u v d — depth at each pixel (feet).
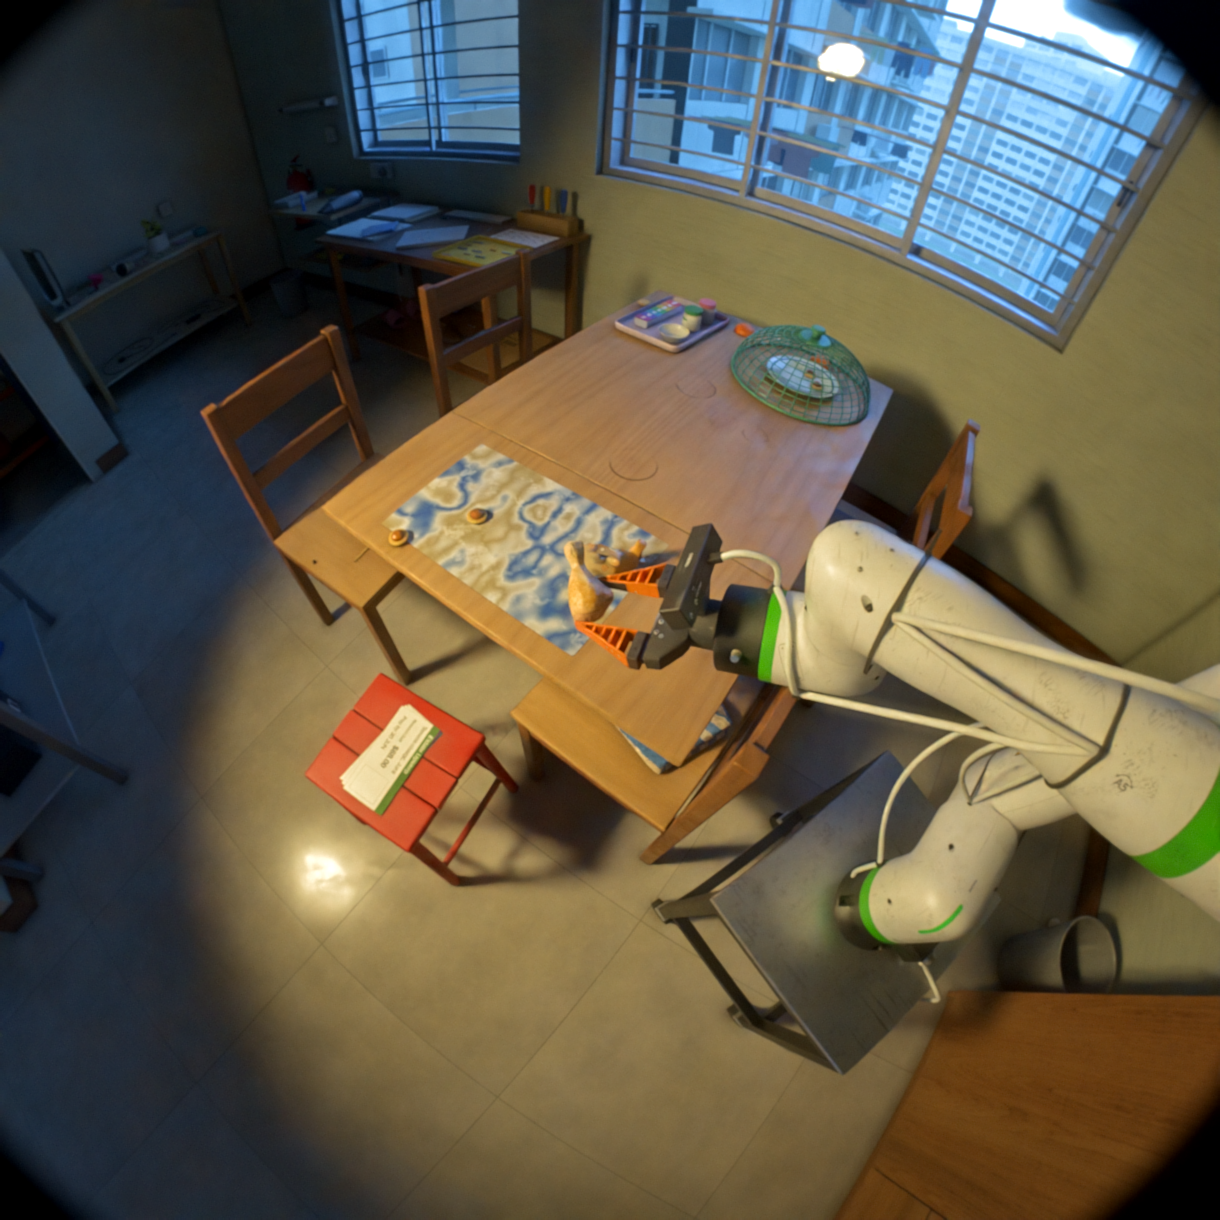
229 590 5.646
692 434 3.591
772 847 4.359
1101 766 0.852
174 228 7.903
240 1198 2.268
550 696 3.541
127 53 4.870
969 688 1.112
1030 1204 1.370
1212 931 2.157
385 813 3.036
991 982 3.467
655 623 2.034
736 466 3.427
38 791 3.421
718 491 3.280
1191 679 1.095
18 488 6.773
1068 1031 1.999
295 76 6.149
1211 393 2.793
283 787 4.434
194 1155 2.394
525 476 3.278
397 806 3.068
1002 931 3.738
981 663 1.080
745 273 5.454
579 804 4.560
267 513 4.004
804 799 4.609
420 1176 2.625
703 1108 3.061
